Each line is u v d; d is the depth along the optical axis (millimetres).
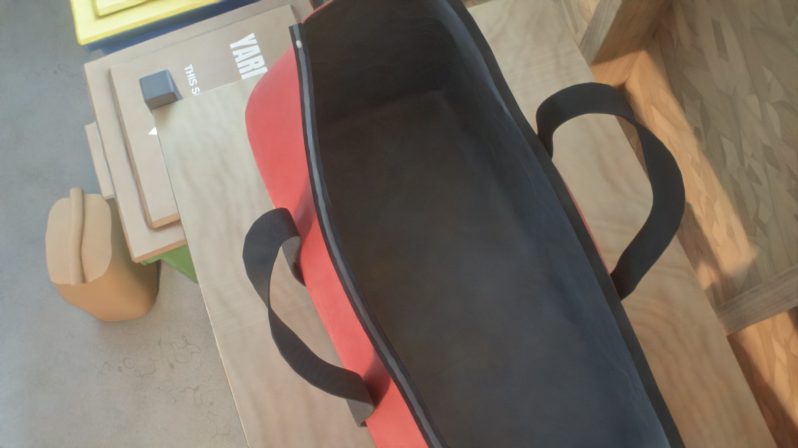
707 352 779
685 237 1047
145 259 1790
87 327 2730
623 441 733
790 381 884
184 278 2803
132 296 2519
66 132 3027
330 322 632
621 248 822
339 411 757
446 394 762
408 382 518
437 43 773
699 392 763
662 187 554
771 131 774
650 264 564
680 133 968
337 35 690
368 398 535
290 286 805
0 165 2972
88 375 2664
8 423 2593
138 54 1989
